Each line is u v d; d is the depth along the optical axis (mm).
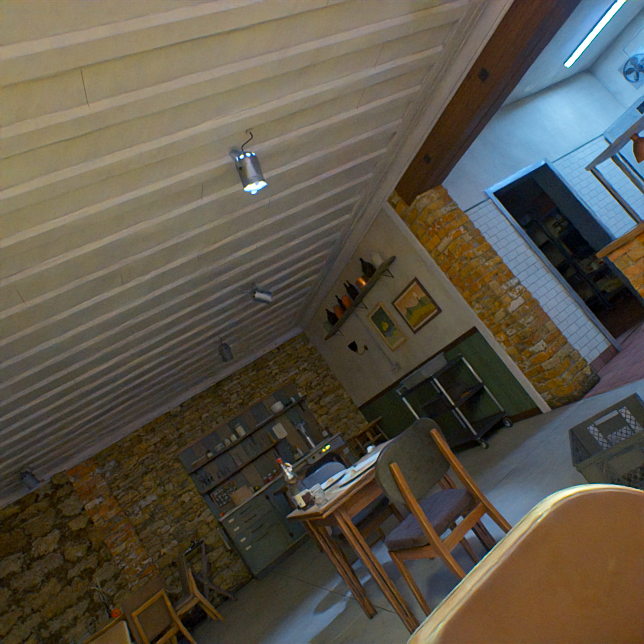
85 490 6323
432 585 2776
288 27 2374
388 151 4295
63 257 2808
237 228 3858
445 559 2015
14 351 3389
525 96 6021
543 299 4861
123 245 3053
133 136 2363
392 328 5972
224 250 4054
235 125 2721
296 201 4095
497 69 3418
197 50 2161
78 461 6520
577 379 4293
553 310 4841
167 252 3459
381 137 3984
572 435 2770
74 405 4979
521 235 5101
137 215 2919
